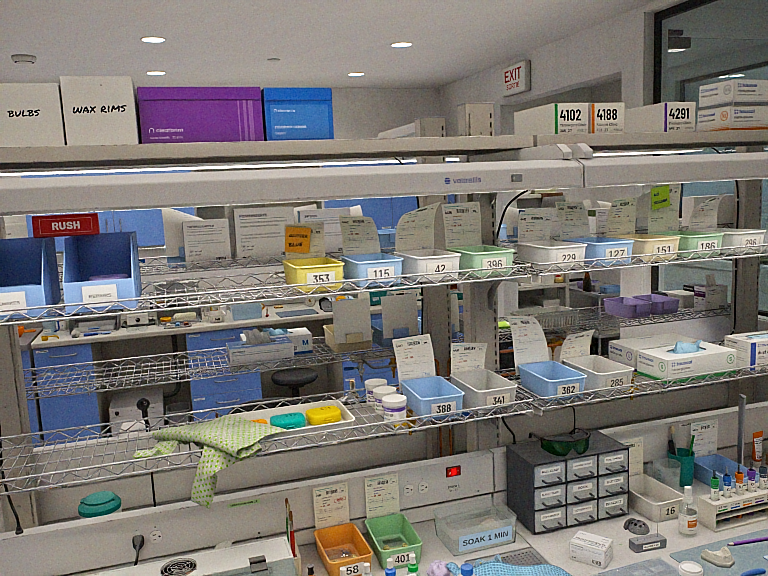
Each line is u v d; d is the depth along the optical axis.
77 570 1.688
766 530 1.847
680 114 1.804
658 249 1.798
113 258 1.613
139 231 4.899
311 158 1.760
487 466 2.007
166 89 1.444
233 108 1.491
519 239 1.869
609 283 5.935
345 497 1.865
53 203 1.149
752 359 1.956
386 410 1.653
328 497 1.848
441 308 2.325
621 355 2.047
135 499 2.151
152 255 5.239
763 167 1.597
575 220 1.924
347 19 3.311
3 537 1.633
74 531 1.674
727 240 1.898
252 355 2.221
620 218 1.958
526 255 1.811
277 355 2.247
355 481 1.885
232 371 2.207
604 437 2.017
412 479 1.938
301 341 2.402
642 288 3.481
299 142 1.460
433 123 2.233
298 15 3.194
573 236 1.923
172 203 1.207
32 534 1.645
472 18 3.404
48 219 1.508
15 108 1.327
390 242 2.398
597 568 1.708
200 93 1.465
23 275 1.559
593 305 6.476
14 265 1.551
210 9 3.023
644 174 1.499
